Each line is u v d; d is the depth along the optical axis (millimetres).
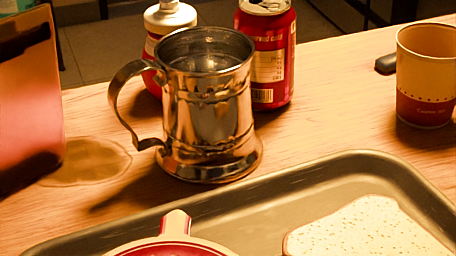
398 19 2498
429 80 682
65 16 3010
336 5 2924
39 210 628
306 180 641
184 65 677
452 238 581
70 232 604
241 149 656
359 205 573
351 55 857
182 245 510
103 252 575
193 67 684
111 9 3167
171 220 530
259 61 708
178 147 650
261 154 683
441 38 729
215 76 595
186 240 514
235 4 3200
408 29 722
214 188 650
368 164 655
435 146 699
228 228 600
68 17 3017
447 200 598
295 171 637
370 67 831
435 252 528
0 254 583
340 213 566
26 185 658
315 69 830
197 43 671
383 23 2631
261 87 726
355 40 889
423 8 3133
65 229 607
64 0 2973
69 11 3004
